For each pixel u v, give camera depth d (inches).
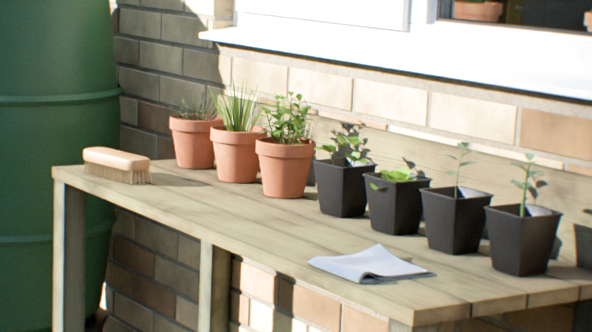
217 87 114.39
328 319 101.93
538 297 71.63
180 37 119.19
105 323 136.87
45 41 112.54
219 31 112.98
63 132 114.15
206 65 115.51
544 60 82.99
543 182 79.78
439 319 67.82
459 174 86.32
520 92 82.47
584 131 77.94
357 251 79.47
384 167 93.14
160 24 122.51
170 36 120.79
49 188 114.38
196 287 119.65
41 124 112.84
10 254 114.48
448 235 79.13
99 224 120.24
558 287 72.67
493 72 83.70
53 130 113.51
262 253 78.72
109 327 136.10
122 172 99.71
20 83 111.82
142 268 128.70
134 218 129.72
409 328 67.27
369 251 77.47
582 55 80.22
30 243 114.57
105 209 120.77
